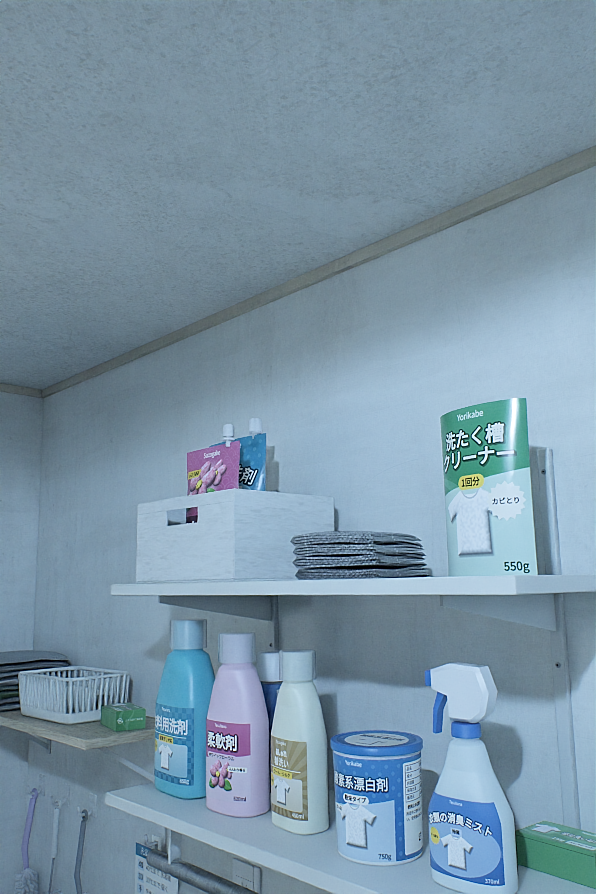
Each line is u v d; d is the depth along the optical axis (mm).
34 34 770
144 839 1497
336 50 800
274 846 939
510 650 1006
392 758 885
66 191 1076
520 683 990
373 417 1229
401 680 1131
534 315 1034
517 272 1060
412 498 1153
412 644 1123
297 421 1361
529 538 848
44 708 1563
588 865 800
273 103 887
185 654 1211
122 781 1650
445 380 1131
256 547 1096
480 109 905
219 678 1115
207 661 1219
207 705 1182
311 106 894
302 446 1345
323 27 767
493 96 881
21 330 1651
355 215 1160
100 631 1787
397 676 1137
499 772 999
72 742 1394
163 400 1694
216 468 1191
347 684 1208
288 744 1005
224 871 1375
